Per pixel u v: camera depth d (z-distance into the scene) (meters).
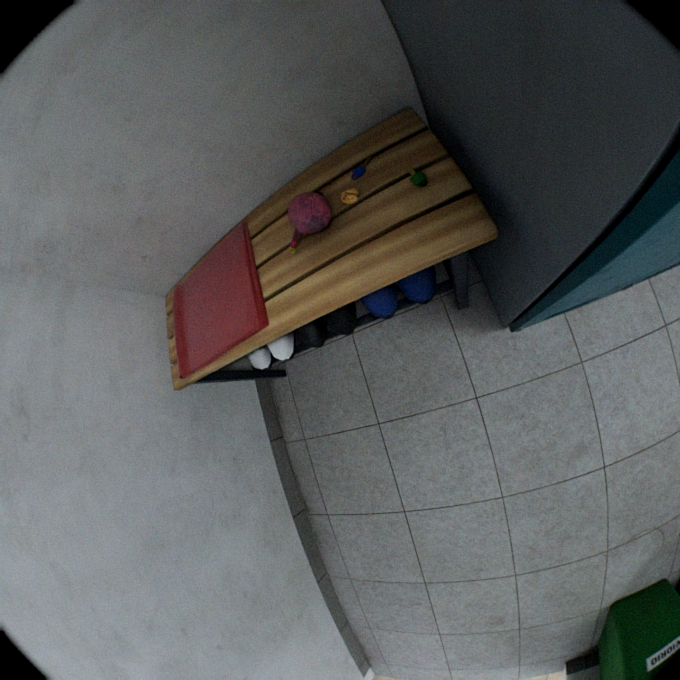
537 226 0.220
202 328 0.558
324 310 0.407
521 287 0.363
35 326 0.339
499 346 0.663
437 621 0.657
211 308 0.544
